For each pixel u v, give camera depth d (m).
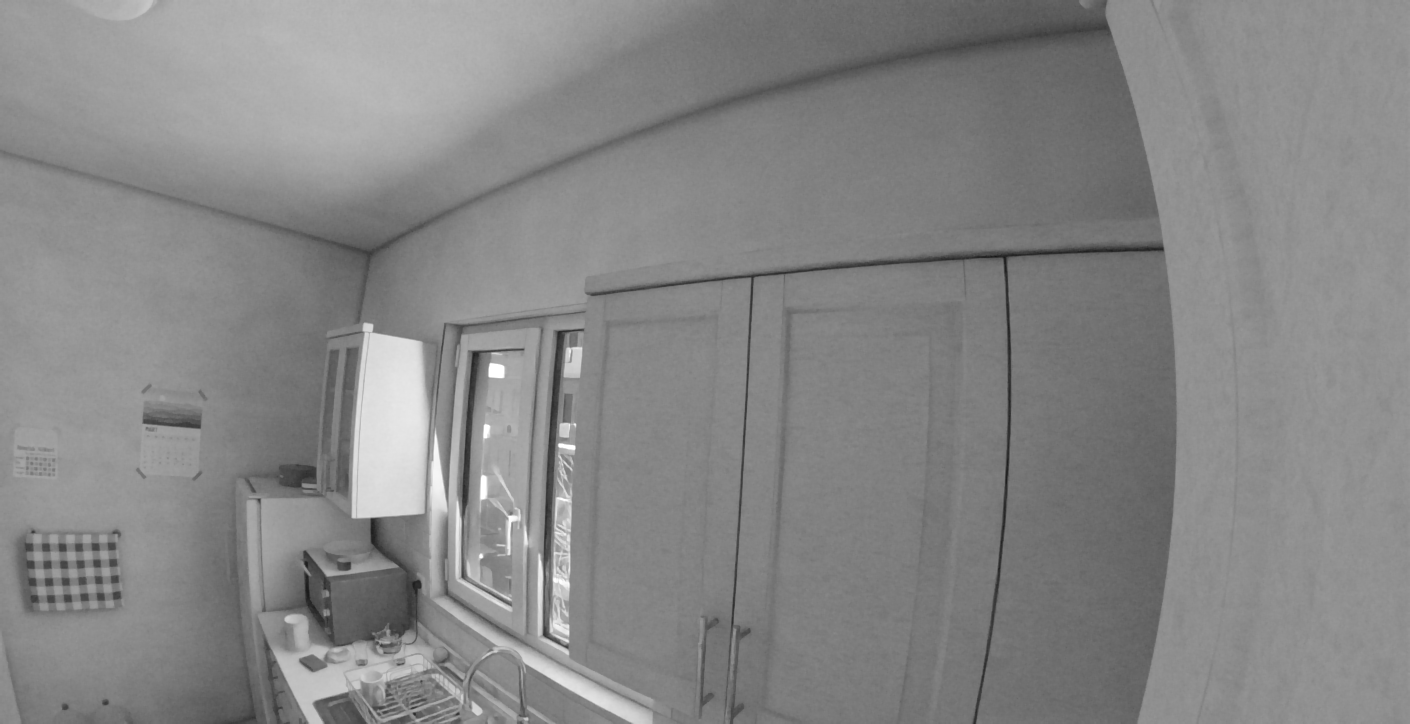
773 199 1.064
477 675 1.424
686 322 0.760
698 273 0.735
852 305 0.616
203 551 1.588
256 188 1.520
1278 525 0.080
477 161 1.489
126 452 1.310
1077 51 0.729
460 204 1.844
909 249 0.571
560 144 1.400
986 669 0.464
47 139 0.783
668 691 0.683
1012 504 0.482
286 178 1.474
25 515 0.858
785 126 1.070
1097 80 0.708
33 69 0.498
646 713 1.139
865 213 0.946
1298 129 0.061
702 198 1.170
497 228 1.664
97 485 1.174
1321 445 0.062
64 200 1.012
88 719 0.888
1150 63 0.133
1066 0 0.661
